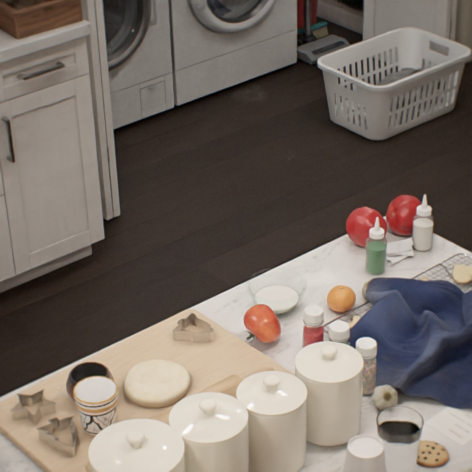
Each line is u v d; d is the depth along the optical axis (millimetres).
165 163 5224
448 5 5588
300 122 5510
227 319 2691
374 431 2375
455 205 4879
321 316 2507
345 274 2826
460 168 5126
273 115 5574
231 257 4606
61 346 4173
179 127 5498
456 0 5608
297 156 5247
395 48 5914
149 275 4519
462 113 5545
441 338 2464
